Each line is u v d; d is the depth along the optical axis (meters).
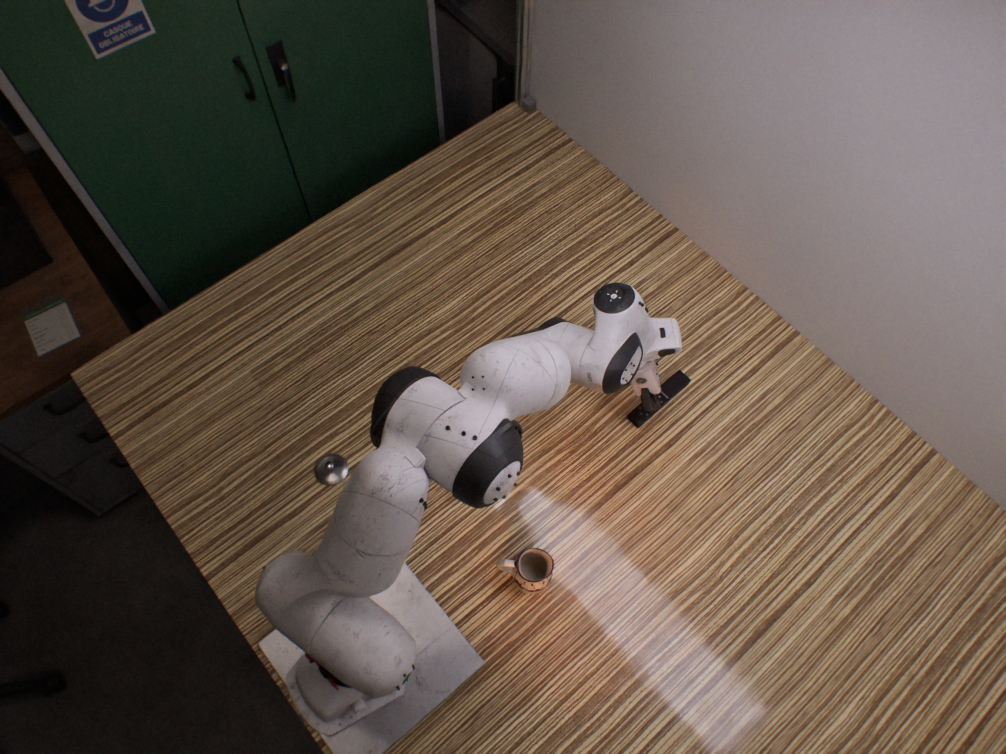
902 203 1.289
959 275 1.284
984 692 1.366
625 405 1.617
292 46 1.774
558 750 1.312
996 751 1.321
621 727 1.331
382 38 1.930
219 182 1.932
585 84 1.780
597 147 1.895
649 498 1.524
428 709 1.326
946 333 1.380
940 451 1.574
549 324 1.299
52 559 2.343
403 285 1.743
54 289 1.900
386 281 1.748
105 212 1.775
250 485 1.519
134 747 2.108
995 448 1.448
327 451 1.556
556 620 1.412
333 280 1.746
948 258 1.281
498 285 1.749
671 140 1.662
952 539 1.496
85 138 1.606
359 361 1.652
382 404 0.974
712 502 1.523
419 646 1.373
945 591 1.449
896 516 1.516
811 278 1.575
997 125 1.080
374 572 0.953
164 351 1.653
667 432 1.590
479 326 1.698
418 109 2.209
